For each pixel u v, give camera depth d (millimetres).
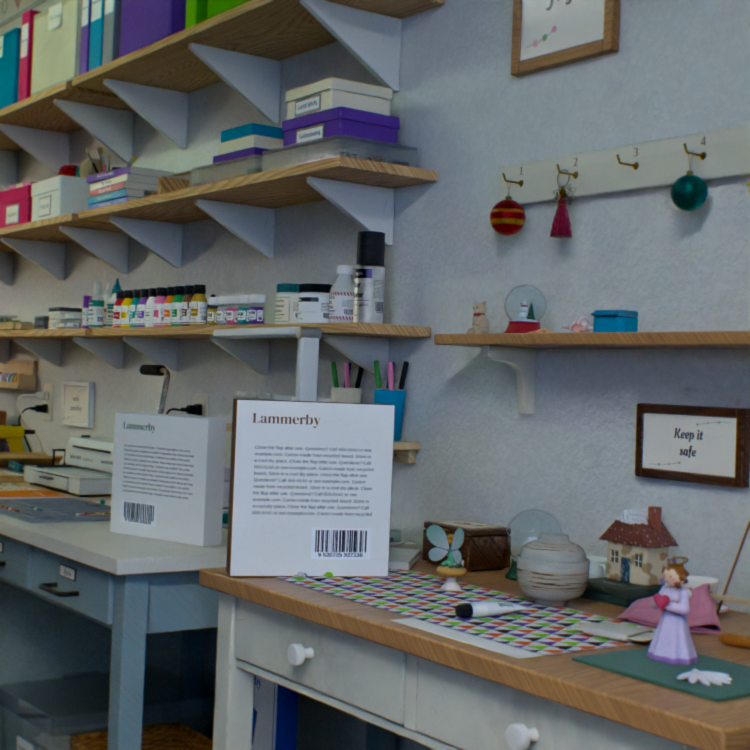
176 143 3199
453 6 2356
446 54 2367
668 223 1913
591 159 2025
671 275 1904
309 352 2252
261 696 2385
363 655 1641
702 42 1873
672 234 1905
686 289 1879
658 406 1890
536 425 2130
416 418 2399
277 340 2821
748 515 1774
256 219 2818
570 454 2063
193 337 3026
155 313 3030
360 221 2433
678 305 1891
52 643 2872
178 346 3211
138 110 3138
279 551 1890
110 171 3098
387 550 1928
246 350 2809
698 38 1879
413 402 2408
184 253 3204
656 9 1949
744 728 1154
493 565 2045
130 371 3437
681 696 1254
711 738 1147
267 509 1886
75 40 3212
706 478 1814
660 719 1196
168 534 2242
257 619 1861
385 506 1927
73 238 3384
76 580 2186
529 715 1385
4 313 4260
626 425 1966
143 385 3368
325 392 2656
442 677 1509
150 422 2279
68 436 3770
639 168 1941
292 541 1895
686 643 1387
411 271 2429
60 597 2240
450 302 2329
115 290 3381
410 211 2439
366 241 2392
